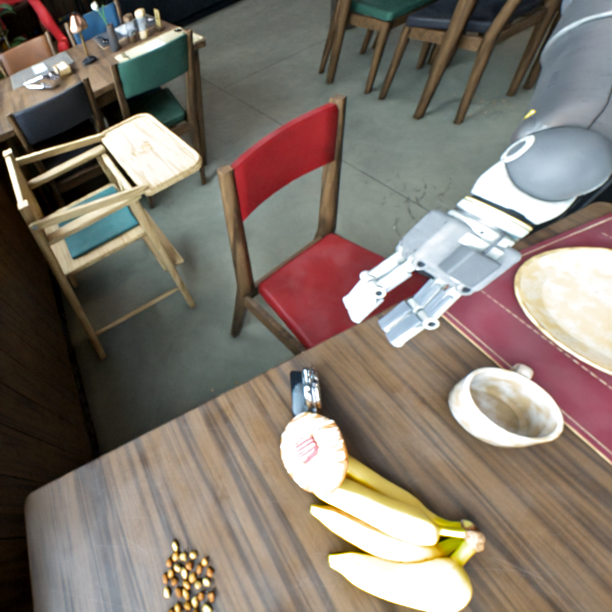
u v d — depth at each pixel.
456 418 0.434
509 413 0.426
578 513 0.365
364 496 0.380
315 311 0.870
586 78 0.337
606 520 0.357
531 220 0.333
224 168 0.740
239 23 3.441
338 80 2.288
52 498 0.517
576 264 0.507
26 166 1.669
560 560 0.349
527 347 0.466
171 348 1.390
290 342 0.889
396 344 0.424
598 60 0.344
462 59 2.056
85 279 1.773
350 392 0.496
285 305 0.904
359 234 1.482
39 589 0.452
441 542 0.369
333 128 0.817
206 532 0.441
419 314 0.416
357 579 0.364
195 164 0.969
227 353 1.311
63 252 1.177
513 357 0.464
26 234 1.636
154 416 1.238
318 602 0.376
